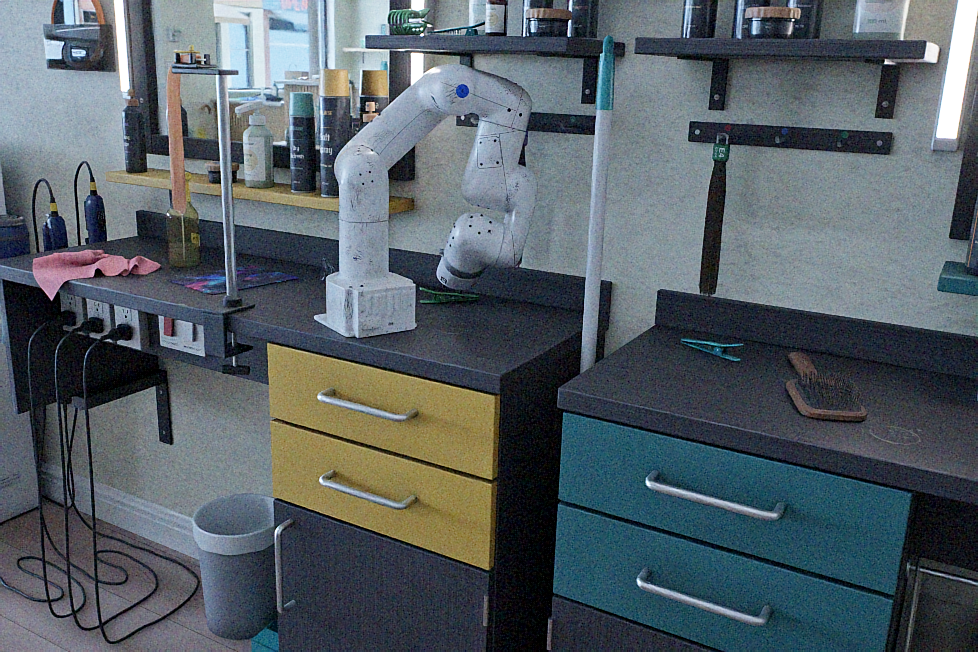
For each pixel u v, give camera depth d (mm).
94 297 1671
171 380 2232
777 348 1405
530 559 1458
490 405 1267
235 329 1496
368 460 1410
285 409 1480
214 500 2063
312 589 1543
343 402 1358
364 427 1399
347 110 1680
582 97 1508
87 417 1799
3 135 2363
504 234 1460
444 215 1710
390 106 1498
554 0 1503
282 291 1663
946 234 1281
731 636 1153
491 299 1651
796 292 1406
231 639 1997
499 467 1305
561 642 1295
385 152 1499
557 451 1483
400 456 1382
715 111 1408
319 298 1621
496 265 1478
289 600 1581
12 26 2245
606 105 1283
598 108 1289
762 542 1103
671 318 1500
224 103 1437
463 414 1294
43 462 2603
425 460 1350
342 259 1425
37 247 2059
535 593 1500
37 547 2349
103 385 2107
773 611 1116
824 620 1084
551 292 1606
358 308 1376
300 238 1883
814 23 1225
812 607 1089
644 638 1221
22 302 1895
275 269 1838
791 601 1101
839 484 1039
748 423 1097
